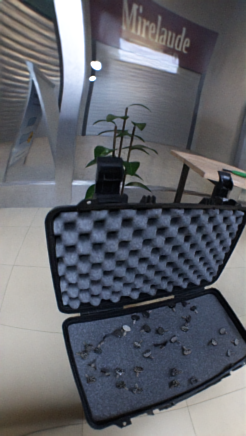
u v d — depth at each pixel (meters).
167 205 0.370
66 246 0.367
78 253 0.378
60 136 0.892
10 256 0.787
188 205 0.387
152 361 0.417
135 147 0.764
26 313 0.590
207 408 0.397
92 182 1.138
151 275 0.485
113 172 0.326
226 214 0.447
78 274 0.414
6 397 0.356
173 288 0.574
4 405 0.345
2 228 0.936
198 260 0.517
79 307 0.480
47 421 0.336
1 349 0.449
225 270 0.933
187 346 0.458
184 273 0.548
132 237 0.404
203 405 0.403
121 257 0.410
